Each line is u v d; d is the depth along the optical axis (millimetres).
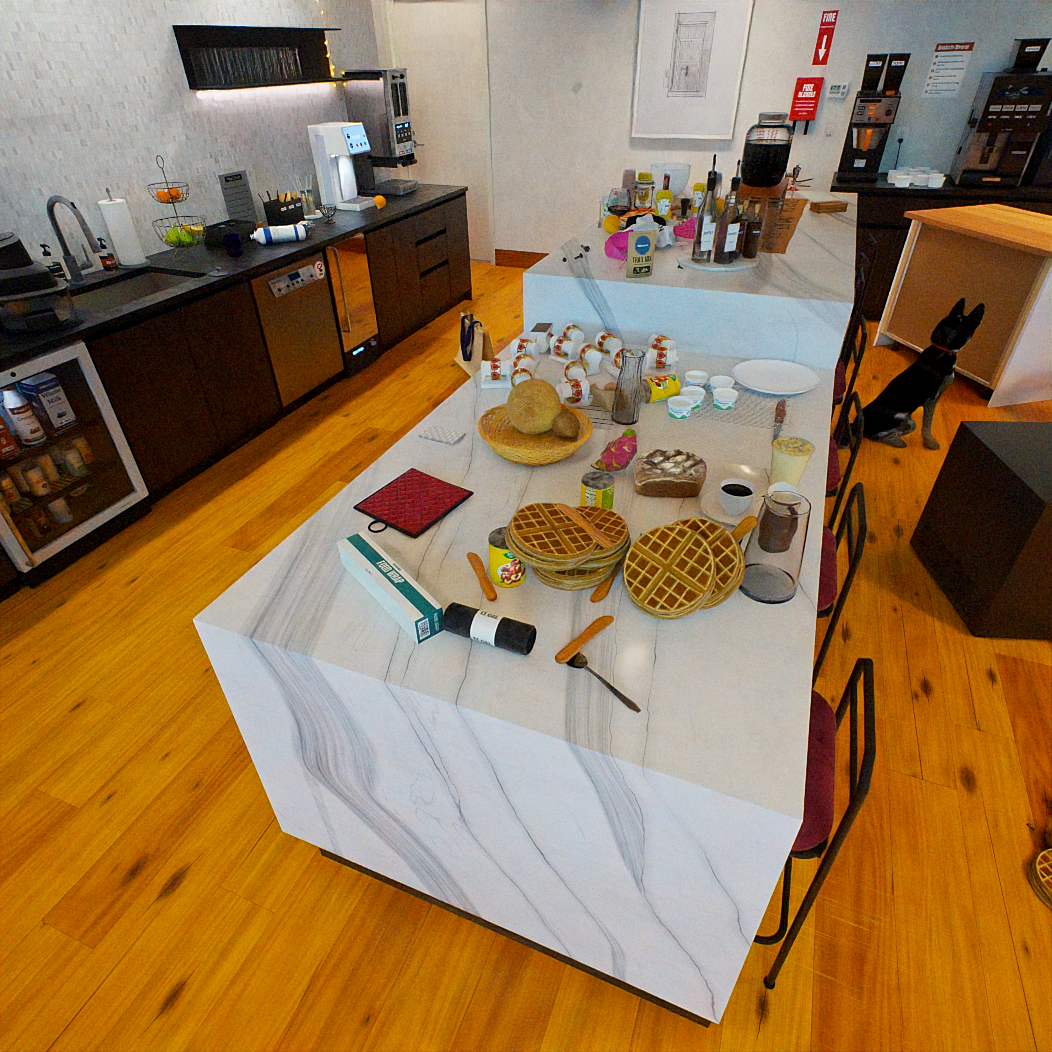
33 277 2498
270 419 3786
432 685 1145
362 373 4422
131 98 3279
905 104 4753
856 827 1822
